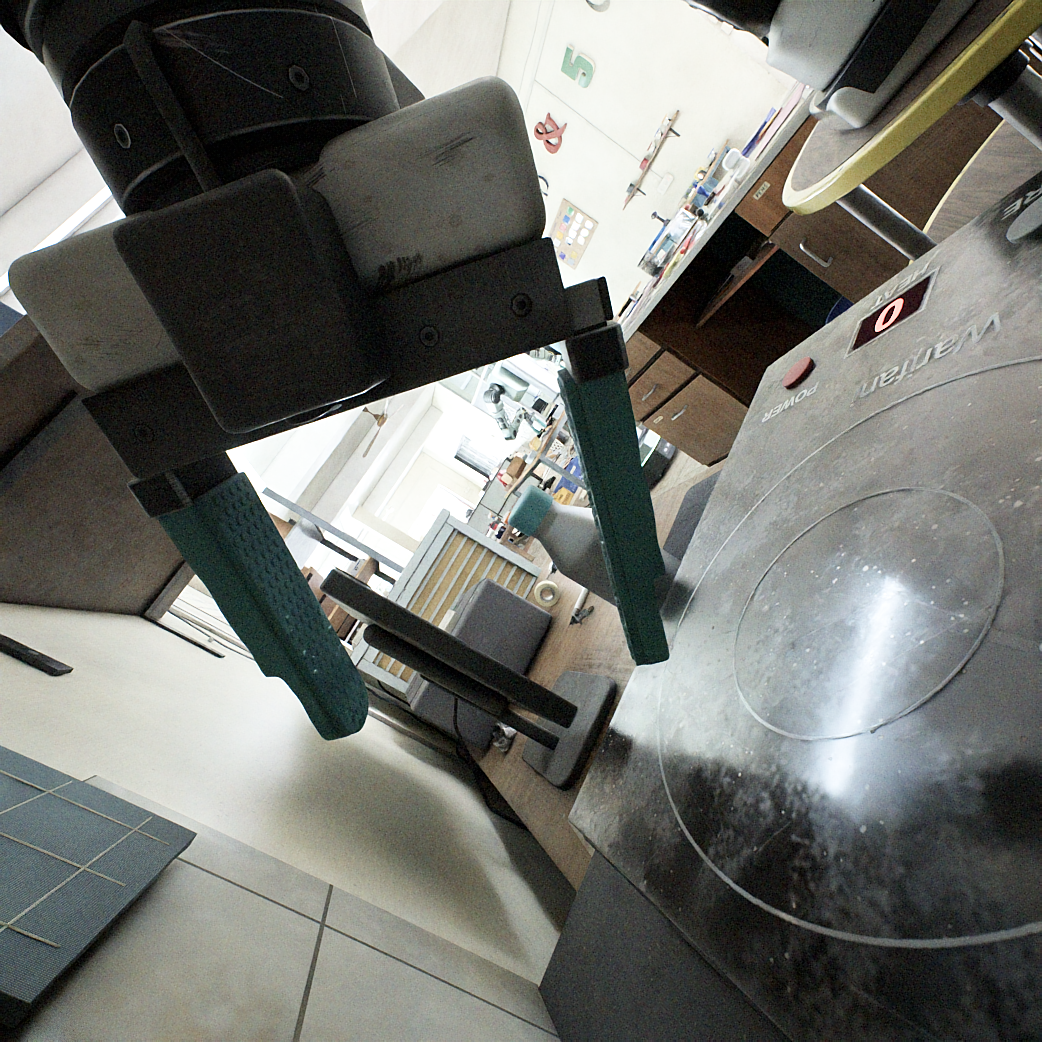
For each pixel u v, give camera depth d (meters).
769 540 0.251
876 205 0.678
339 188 0.096
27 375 0.437
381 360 0.101
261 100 0.086
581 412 0.126
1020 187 0.231
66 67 0.087
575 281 6.796
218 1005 0.187
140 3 0.079
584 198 5.716
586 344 0.117
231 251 0.082
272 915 0.251
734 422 2.273
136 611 0.841
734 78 4.222
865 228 1.389
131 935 0.197
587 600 0.939
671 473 3.373
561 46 4.602
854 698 0.160
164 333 0.106
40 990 0.144
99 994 0.168
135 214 0.100
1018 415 0.165
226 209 0.079
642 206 5.479
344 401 0.114
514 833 0.801
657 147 4.761
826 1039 0.120
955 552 0.157
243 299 0.085
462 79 4.471
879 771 0.141
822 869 0.141
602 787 0.264
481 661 0.473
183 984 0.188
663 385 2.287
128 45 0.077
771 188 1.411
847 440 0.238
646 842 0.210
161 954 0.196
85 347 0.108
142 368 0.110
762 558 0.248
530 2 4.447
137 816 0.244
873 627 0.169
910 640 0.154
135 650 0.649
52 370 0.455
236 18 0.082
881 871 0.128
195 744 0.458
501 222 0.098
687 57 4.250
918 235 0.687
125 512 0.663
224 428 0.095
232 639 1.099
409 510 14.554
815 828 0.149
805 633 0.194
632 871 0.208
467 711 0.972
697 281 2.201
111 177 0.095
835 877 0.137
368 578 2.776
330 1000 0.218
